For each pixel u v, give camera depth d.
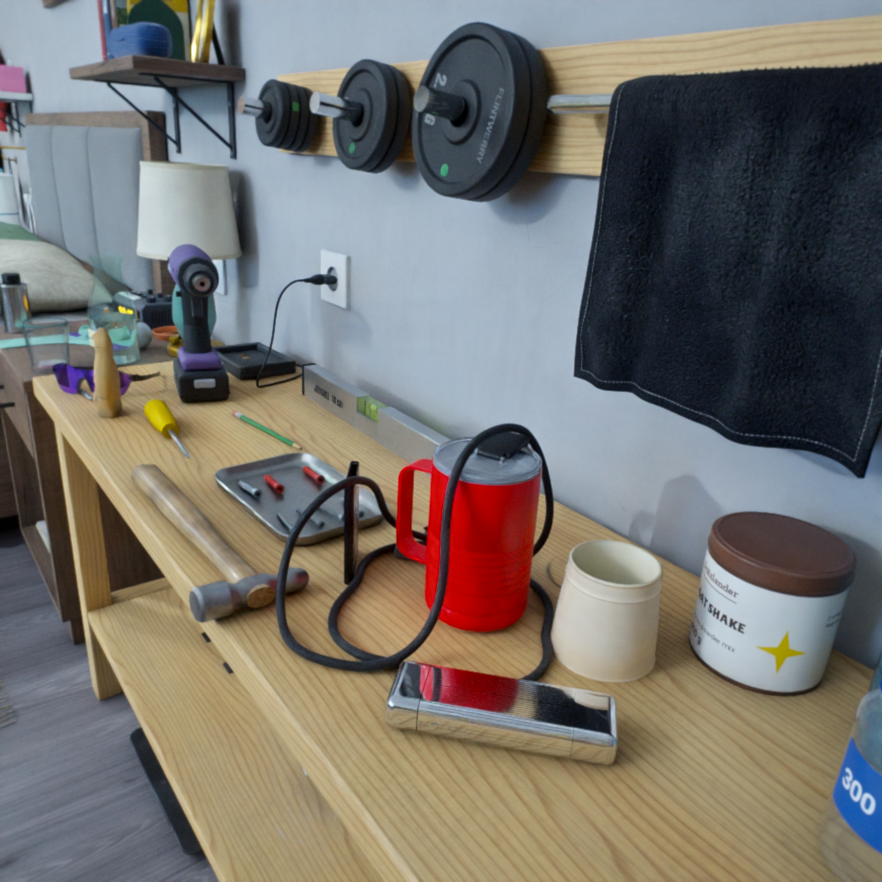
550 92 0.771
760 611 0.549
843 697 0.571
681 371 0.602
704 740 0.520
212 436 1.005
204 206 1.377
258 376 1.198
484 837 0.437
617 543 0.613
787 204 0.500
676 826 0.451
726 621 0.570
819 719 0.546
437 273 1.012
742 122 0.526
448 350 1.024
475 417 1.002
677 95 0.561
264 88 1.129
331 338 1.286
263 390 1.203
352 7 1.060
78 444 0.979
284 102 1.092
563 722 0.494
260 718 1.100
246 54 1.351
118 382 1.053
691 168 0.562
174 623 1.304
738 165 0.531
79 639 1.545
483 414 0.987
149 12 1.465
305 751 0.506
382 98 0.923
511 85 0.729
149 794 1.205
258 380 1.201
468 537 0.586
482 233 0.924
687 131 0.565
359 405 1.049
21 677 1.446
